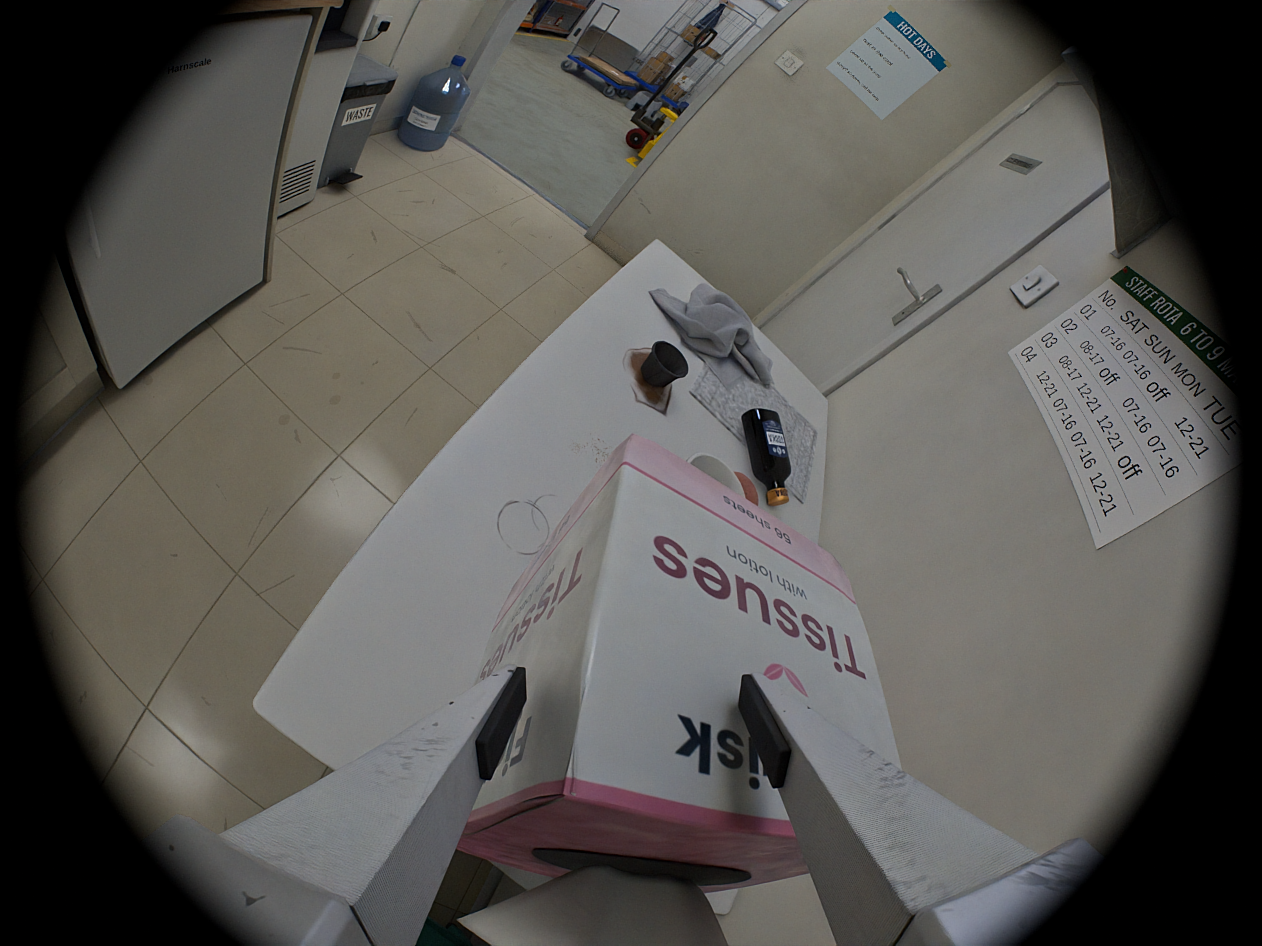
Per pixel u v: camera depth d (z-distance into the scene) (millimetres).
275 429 958
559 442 510
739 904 351
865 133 1355
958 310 745
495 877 767
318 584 887
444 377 1329
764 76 1341
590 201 2325
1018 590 362
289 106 648
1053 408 431
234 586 758
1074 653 262
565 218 2099
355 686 290
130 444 677
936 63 1014
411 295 1382
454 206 1696
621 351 640
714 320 765
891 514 619
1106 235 419
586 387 570
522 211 1935
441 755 56
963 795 270
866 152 1409
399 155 1654
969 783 274
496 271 1657
